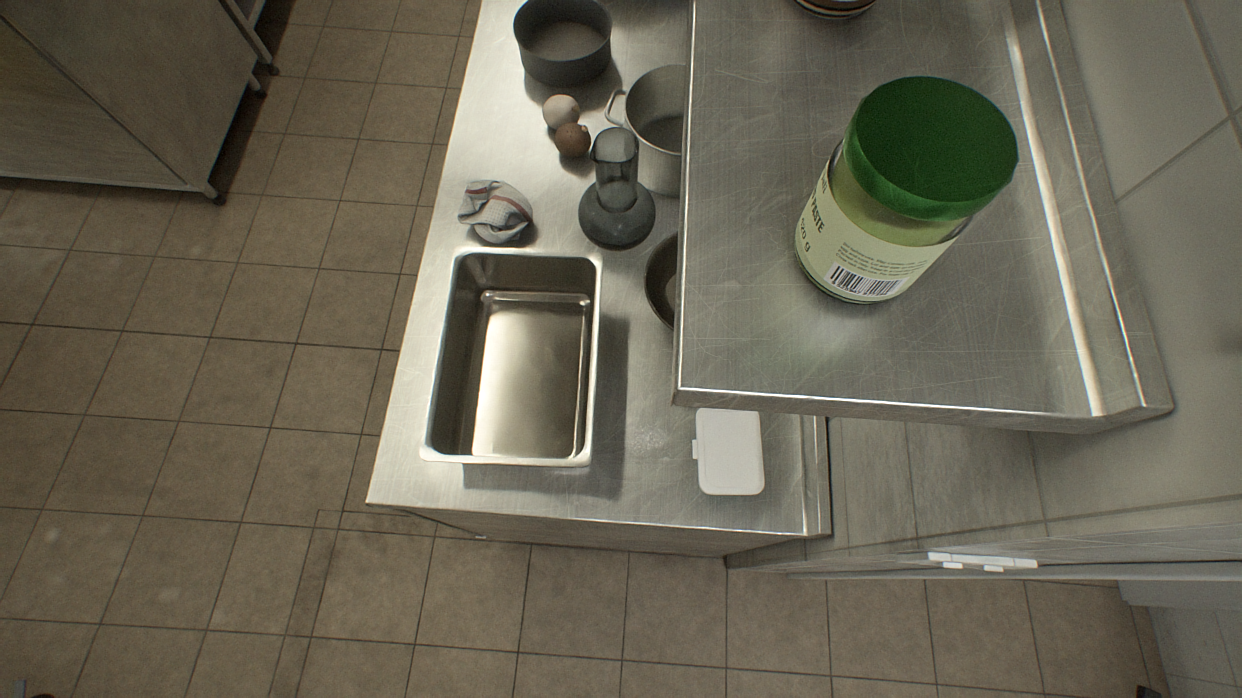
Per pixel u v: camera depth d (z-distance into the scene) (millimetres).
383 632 1655
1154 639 1688
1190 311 335
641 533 1064
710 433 902
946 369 371
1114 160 396
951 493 562
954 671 1645
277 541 1741
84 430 1855
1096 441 393
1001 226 412
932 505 595
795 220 411
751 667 1639
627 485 933
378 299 2045
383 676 1614
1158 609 1683
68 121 1747
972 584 1731
